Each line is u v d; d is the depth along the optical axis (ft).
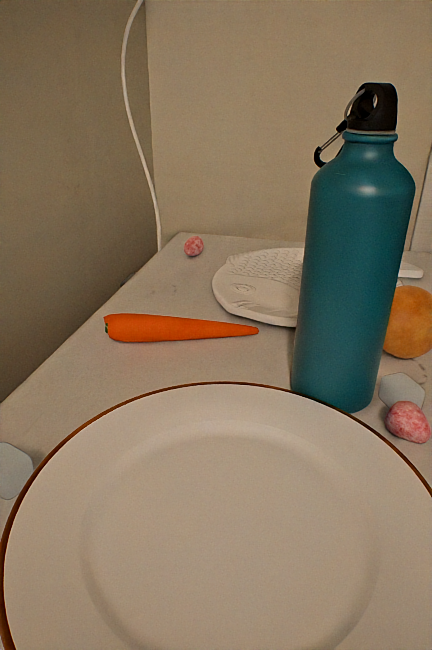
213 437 1.201
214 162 2.962
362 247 1.055
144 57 2.728
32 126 1.796
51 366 1.519
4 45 1.598
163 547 0.921
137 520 0.976
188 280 2.159
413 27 2.413
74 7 1.976
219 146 2.910
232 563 0.893
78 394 1.389
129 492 1.041
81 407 1.336
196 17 2.620
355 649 0.736
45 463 1.053
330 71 2.588
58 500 0.975
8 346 1.811
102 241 2.482
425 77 2.499
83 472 1.048
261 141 2.839
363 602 0.816
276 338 1.695
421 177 2.725
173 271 2.255
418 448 1.203
